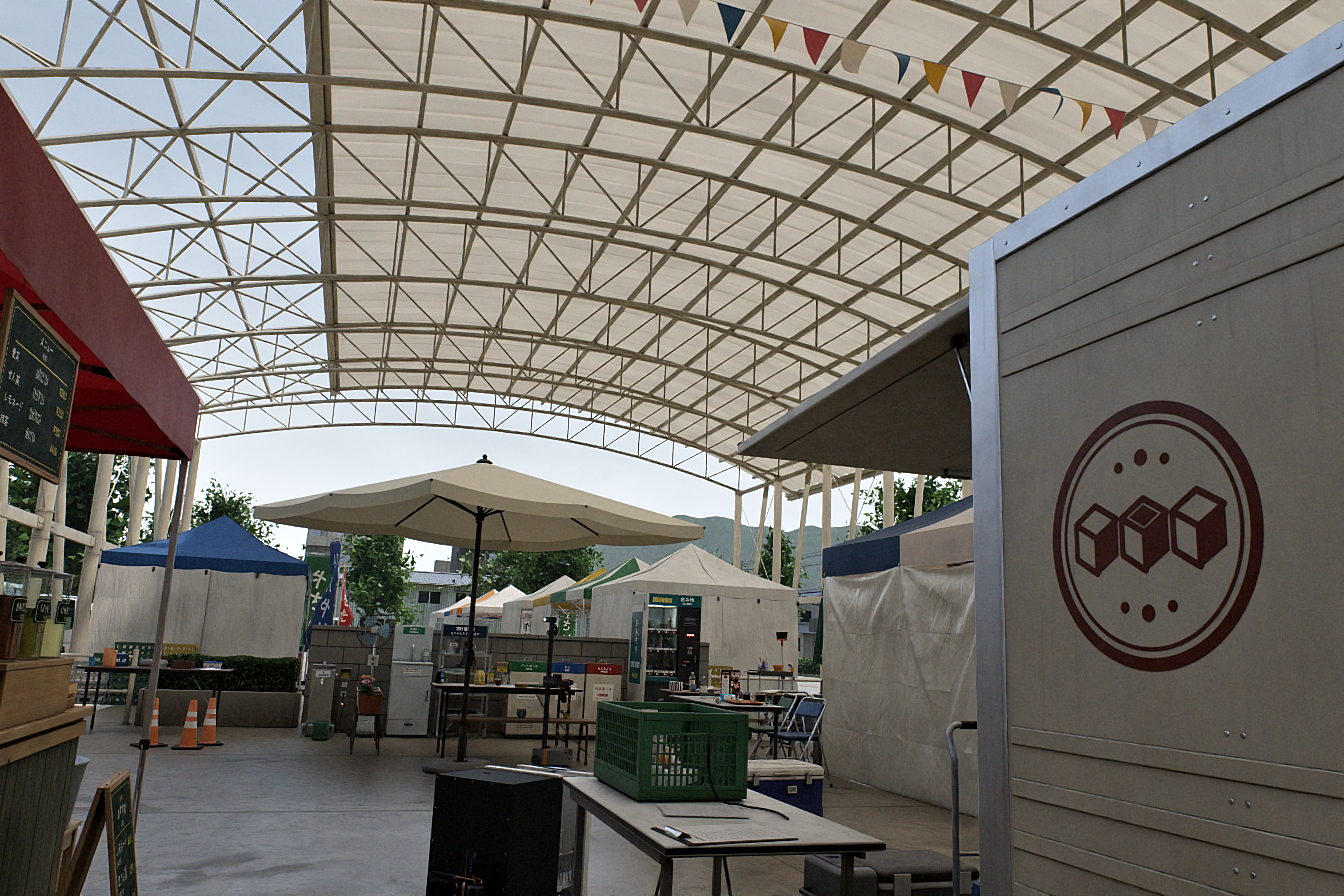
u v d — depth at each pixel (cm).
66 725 342.1
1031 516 159.4
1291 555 114.4
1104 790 138.5
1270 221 121.7
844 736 937.4
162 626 446.6
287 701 1190.5
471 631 891.5
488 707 1236.2
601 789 320.2
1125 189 146.4
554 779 435.7
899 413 253.5
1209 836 120.8
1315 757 109.2
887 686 869.9
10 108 206.5
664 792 299.4
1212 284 128.8
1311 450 113.4
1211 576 124.8
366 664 1200.3
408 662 1148.5
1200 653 125.2
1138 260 142.0
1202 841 122.1
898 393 238.0
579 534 1032.1
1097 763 140.2
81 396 456.2
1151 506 135.4
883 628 887.2
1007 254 171.8
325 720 1129.6
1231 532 122.6
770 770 652.3
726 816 278.9
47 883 339.2
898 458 297.2
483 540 1095.4
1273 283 120.4
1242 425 122.6
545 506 779.8
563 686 936.7
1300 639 112.3
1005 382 169.5
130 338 326.7
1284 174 120.5
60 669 324.9
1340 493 109.5
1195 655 125.9
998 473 168.2
